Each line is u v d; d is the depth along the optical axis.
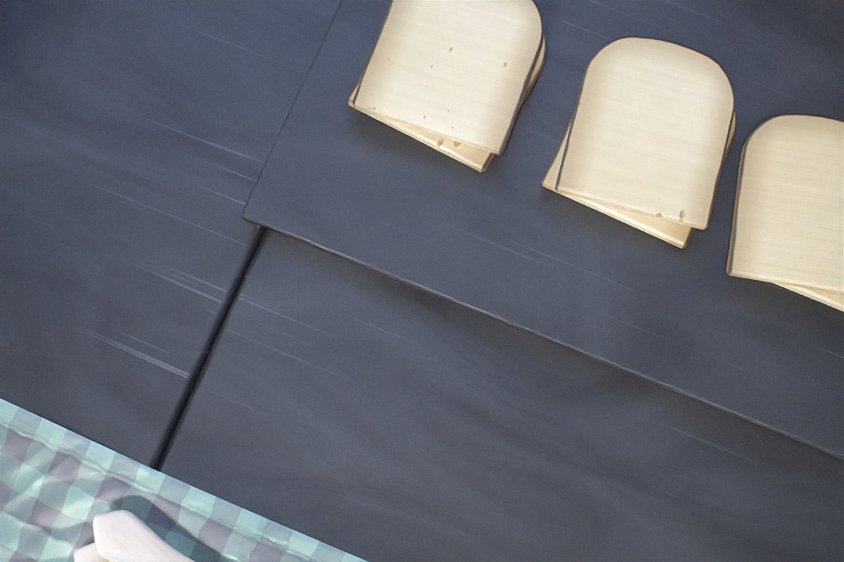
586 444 0.558
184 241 0.577
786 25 0.583
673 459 0.557
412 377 0.564
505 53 0.568
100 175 0.583
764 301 0.558
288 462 0.557
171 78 0.592
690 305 0.558
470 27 0.571
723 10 0.585
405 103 0.565
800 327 0.555
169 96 0.590
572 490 0.554
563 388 0.563
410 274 0.564
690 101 0.562
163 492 0.554
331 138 0.577
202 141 0.586
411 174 0.573
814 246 0.548
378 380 0.564
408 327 0.569
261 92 0.590
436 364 0.565
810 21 0.583
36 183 0.583
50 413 0.562
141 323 0.570
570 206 0.568
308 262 0.575
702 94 0.563
